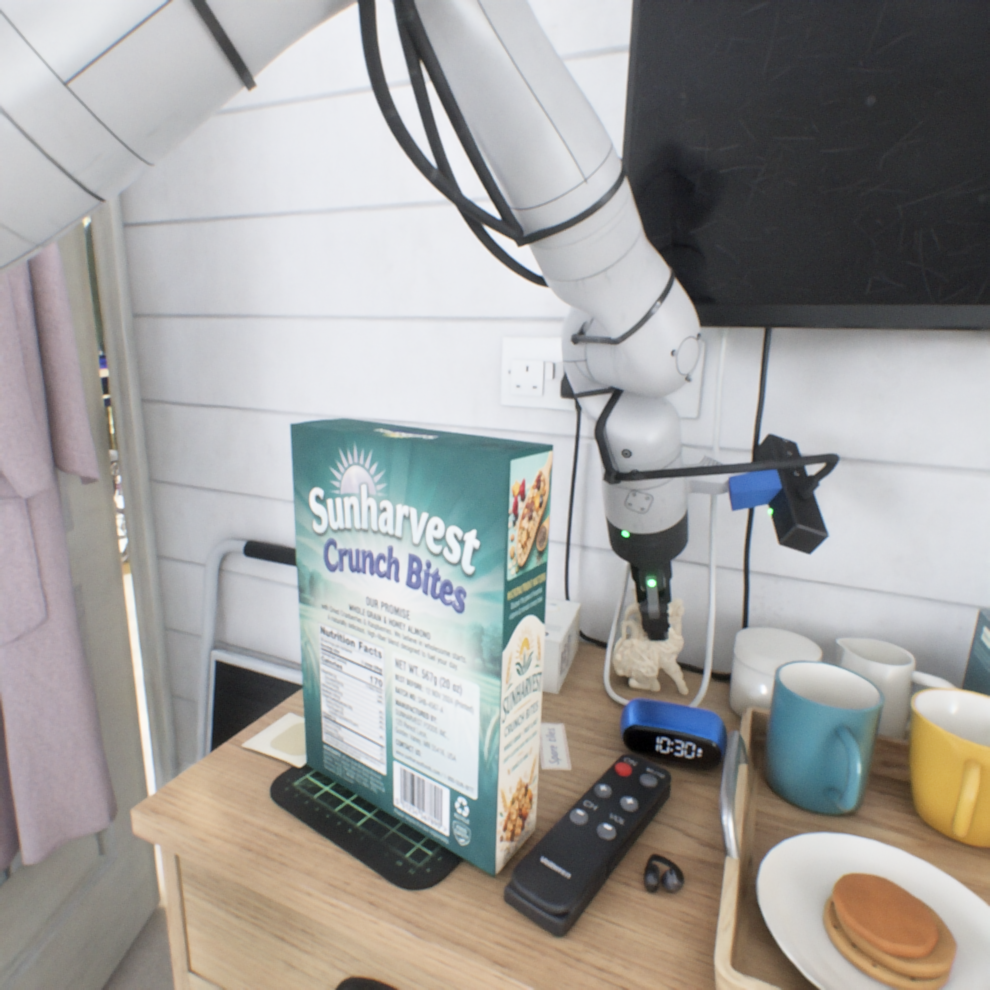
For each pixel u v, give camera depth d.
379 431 0.452
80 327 1.051
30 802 0.862
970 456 0.629
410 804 0.483
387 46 0.787
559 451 0.802
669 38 0.539
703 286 0.568
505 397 0.811
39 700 0.856
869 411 0.656
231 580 1.092
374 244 0.850
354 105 0.821
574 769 0.565
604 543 0.803
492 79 0.334
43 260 0.803
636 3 0.544
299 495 0.494
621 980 0.379
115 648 1.174
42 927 1.026
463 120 0.322
